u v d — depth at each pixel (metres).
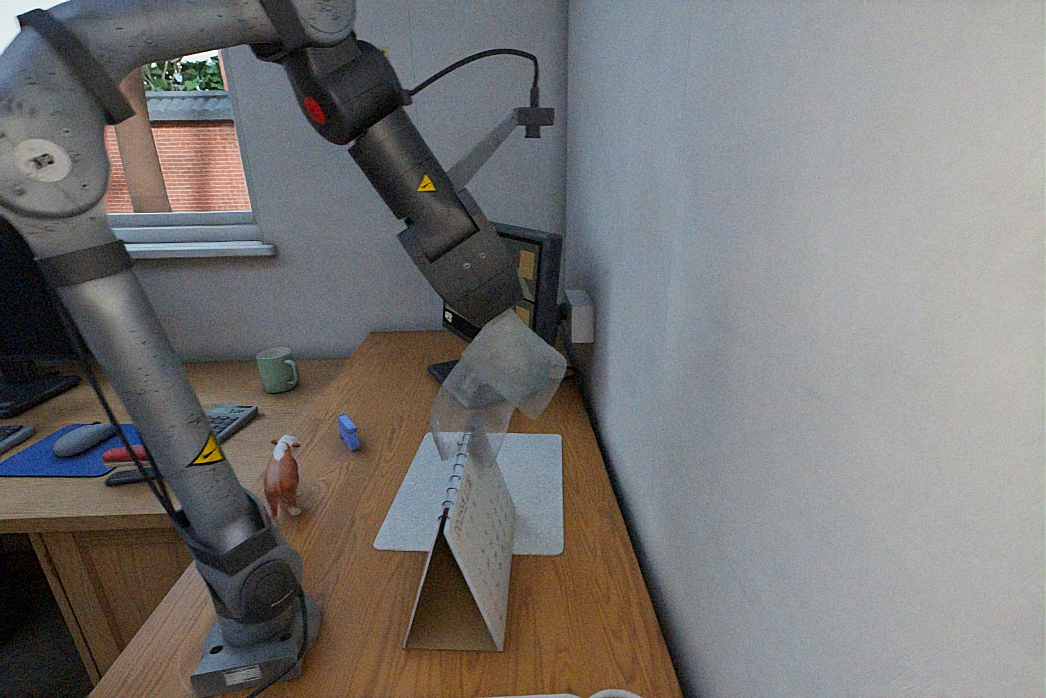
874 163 0.223
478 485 0.559
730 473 0.379
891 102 0.213
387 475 0.775
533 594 0.557
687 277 0.457
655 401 0.567
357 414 0.966
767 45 0.310
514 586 0.568
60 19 0.299
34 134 0.288
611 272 0.782
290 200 1.313
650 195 0.564
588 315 0.945
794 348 0.290
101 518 0.809
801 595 0.289
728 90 0.364
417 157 0.461
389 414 0.964
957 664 0.188
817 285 0.267
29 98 0.285
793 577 0.297
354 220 1.336
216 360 1.456
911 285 0.205
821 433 0.267
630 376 0.679
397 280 1.395
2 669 1.354
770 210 0.311
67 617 0.914
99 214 0.349
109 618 0.925
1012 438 0.165
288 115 1.245
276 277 1.380
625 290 0.694
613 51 0.726
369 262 1.375
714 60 0.386
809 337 0.275
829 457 0.261
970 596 0.182
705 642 0.438
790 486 0.298
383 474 0.778
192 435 0.401
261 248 1.314
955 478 0.187
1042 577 0.157
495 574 0.532
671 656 0.535
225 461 0.433
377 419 0.946
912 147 0.202
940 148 0.190
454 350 1.287
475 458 0.576
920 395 0.202
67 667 1.357
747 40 0.334
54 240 0.332
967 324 0.180
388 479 0.765
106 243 0.344
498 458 0.810
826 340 0.260
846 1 0.238
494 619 0.493
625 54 0.658
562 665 0.478
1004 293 0.167
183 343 1.435
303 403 1.174
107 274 0.343
